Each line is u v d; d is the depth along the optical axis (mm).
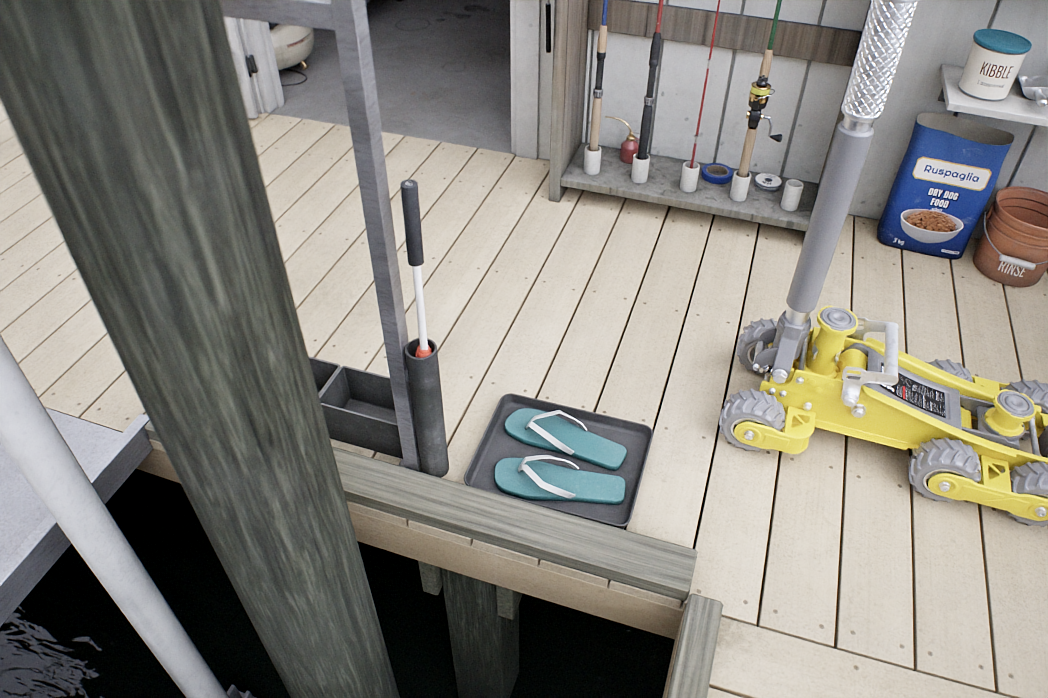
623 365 1802
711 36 2057
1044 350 1848
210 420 892
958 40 1879
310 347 1841
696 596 1319
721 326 1906
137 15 600
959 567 1408
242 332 840
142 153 665
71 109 624
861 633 1314
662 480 1558
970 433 1499
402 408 1419
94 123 635
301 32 2865
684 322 1955
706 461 1594
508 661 1995
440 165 2474
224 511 1016
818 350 1539
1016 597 1360
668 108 2256
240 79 2583
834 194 1304
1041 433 1526
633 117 2311
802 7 1953
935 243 2098
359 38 950
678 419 1679
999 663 1269
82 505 1173
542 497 1505
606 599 1436
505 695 2079
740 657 1284
